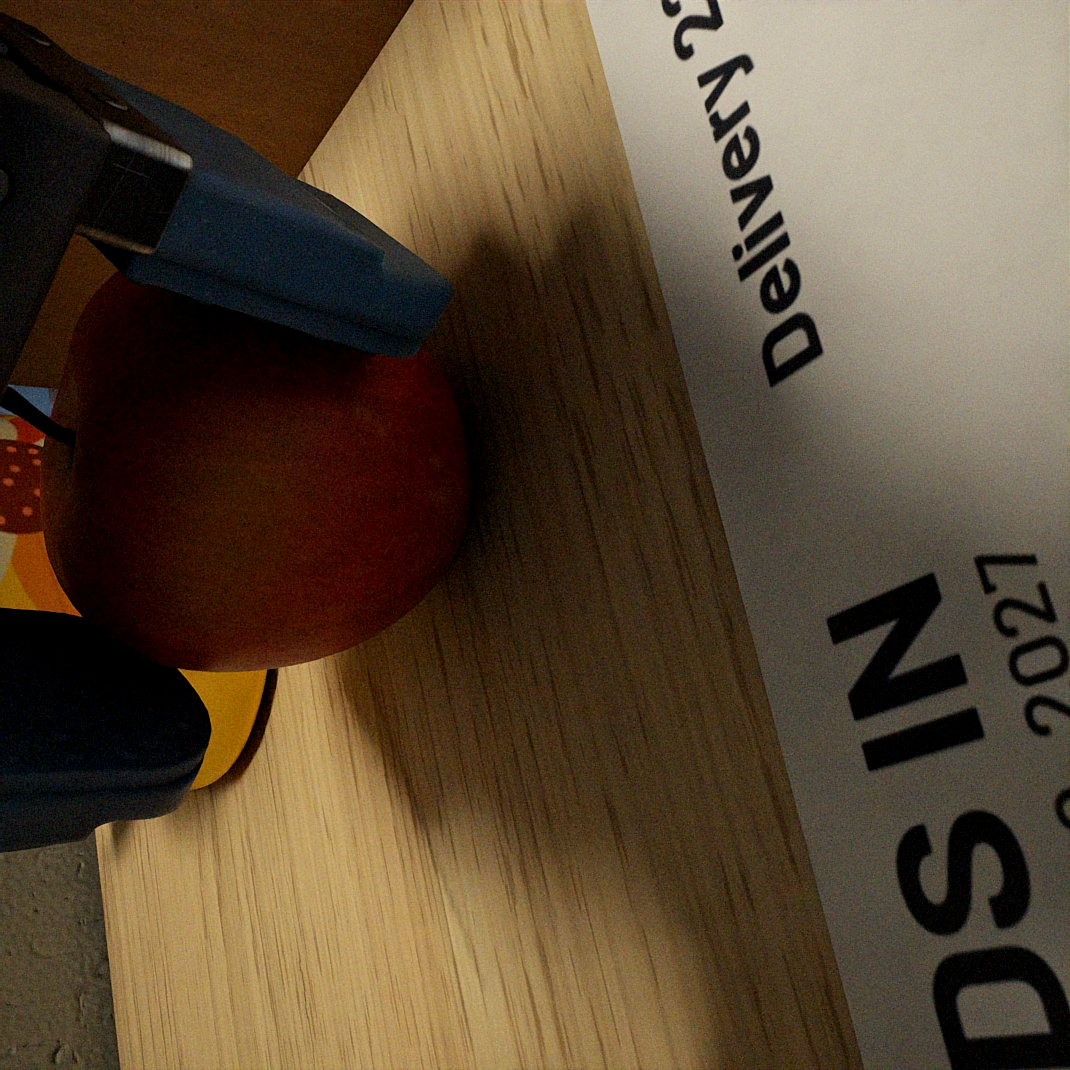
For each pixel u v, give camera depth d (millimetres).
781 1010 147
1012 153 122
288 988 258
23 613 190
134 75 226
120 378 165
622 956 170
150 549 163
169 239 128
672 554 164
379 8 223
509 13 198
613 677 173
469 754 203
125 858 347
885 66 135
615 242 175
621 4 172
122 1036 346
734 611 154
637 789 169
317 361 170
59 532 177
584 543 179
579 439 181
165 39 219
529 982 188
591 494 178
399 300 153
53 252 114
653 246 165
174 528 162
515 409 194
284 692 263
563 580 183
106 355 168
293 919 257
